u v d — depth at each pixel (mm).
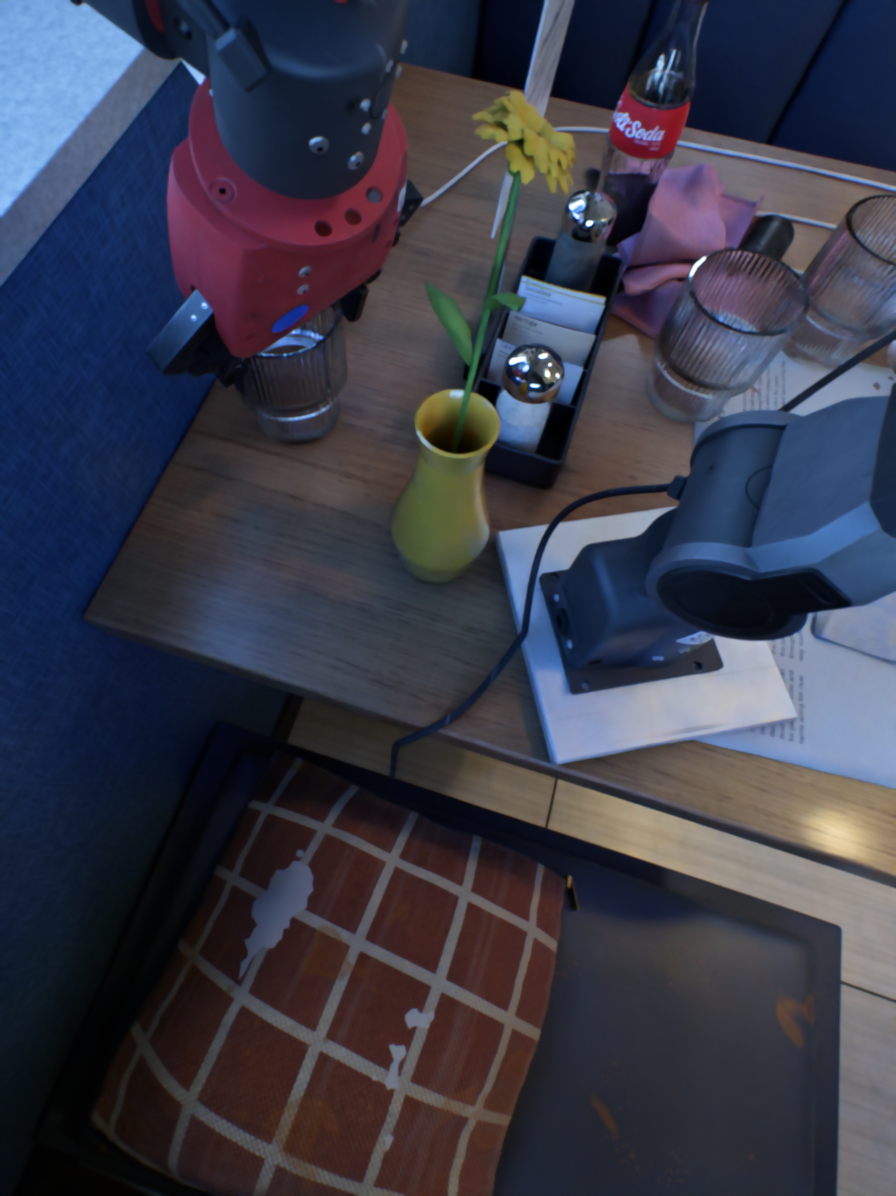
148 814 603
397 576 408
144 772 564
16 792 386
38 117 284
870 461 212
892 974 988
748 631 268
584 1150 530
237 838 603
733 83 884
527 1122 536
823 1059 602
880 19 789
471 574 411
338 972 497
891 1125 914
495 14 905
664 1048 561
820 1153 574
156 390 404
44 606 359
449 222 542
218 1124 457
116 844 552
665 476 446
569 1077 550
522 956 534
